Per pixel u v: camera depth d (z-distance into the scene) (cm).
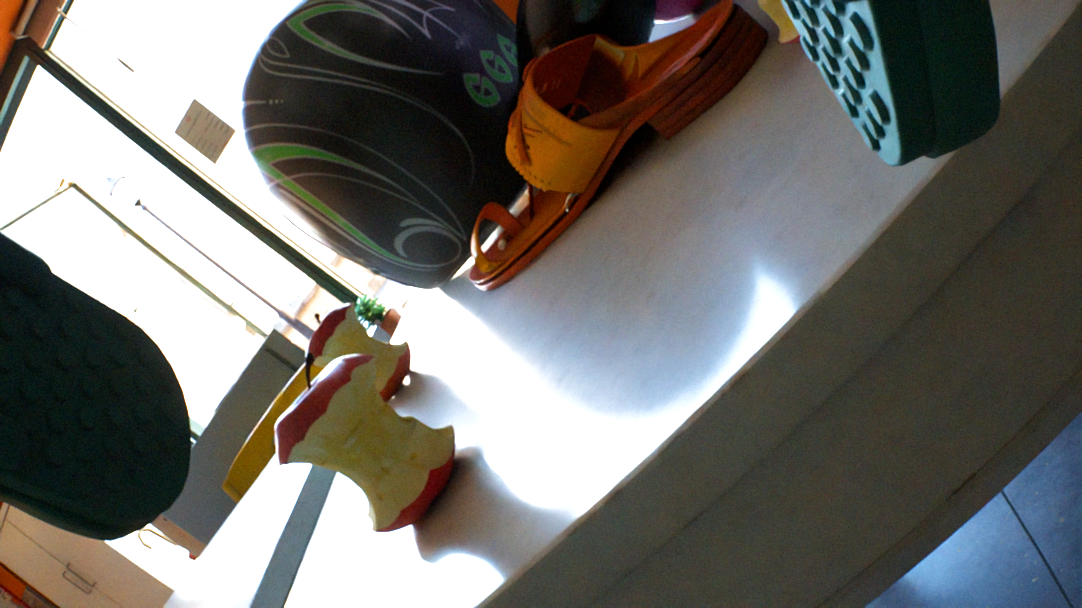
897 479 21.0
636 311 27.7
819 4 5.8
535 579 22.1
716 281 23.7
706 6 51.7
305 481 68.7
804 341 18.7
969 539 91.3
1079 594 70.3
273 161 61.2
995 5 18.2
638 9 46.1
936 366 19.5
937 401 19.9
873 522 21.7
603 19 45.5
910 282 17.9
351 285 300.6
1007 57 16.5
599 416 24.7
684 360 22.2
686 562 22.5
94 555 318.7
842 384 19.2
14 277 7.7
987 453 20.6
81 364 8.4
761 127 28.5
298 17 59.2
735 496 21.4
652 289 27.8
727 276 23.3
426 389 48.7
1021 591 78.4
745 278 22.2
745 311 21.0
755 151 27.5
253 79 61.1
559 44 46.9
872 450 20.6
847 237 18.7
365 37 56.2
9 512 313.4
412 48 56.5
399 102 56.5
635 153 42.1
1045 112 15.9
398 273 69.4
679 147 35.9
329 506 51.5
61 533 315.0
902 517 21.6
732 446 20.0
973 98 5.1
